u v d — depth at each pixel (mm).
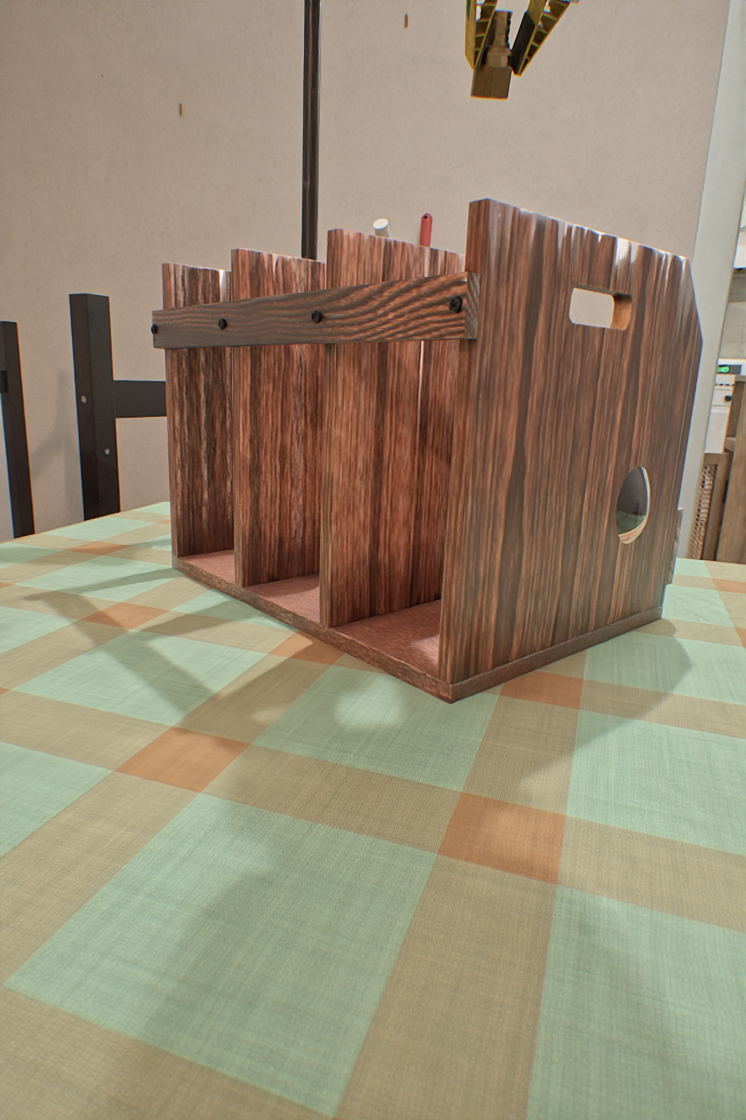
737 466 2248
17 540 707
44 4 1949
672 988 210
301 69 1761
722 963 220
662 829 286
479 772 322
